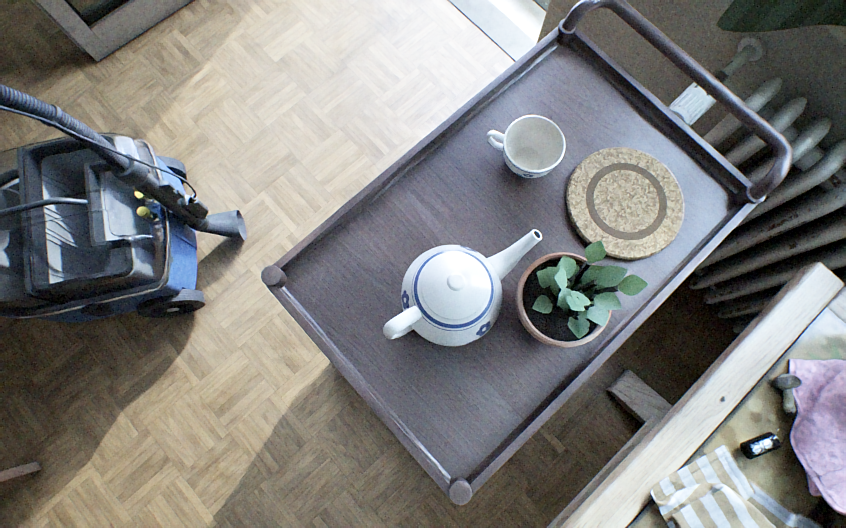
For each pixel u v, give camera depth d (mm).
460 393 718
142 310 1312
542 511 1335
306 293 751
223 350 1431
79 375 1413
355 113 1608
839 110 857
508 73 815
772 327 792
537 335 636
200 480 1350
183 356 1427
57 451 1365
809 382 757
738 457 747
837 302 802
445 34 1678
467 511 1335
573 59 847
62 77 1634
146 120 1599
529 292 663
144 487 1345
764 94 822
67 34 1563
